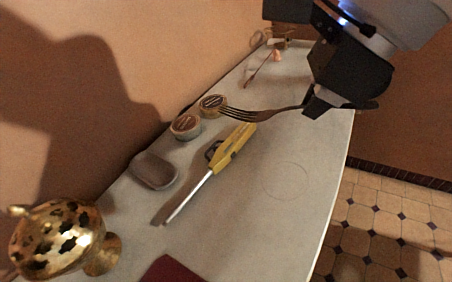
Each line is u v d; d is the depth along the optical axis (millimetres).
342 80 182
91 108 341
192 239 288
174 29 464
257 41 839
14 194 259
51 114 281
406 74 741
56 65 272
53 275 189
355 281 773
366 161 1146
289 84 569
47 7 246
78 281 253
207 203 333
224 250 270
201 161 406
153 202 348
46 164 287
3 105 232
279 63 682
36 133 268
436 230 849
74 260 198
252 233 283
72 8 271
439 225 861
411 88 763
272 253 257
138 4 365
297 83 567
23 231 183
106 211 343
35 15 239
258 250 263
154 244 288
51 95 276
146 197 358
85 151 345
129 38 372
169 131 496
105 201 362
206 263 259
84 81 317
